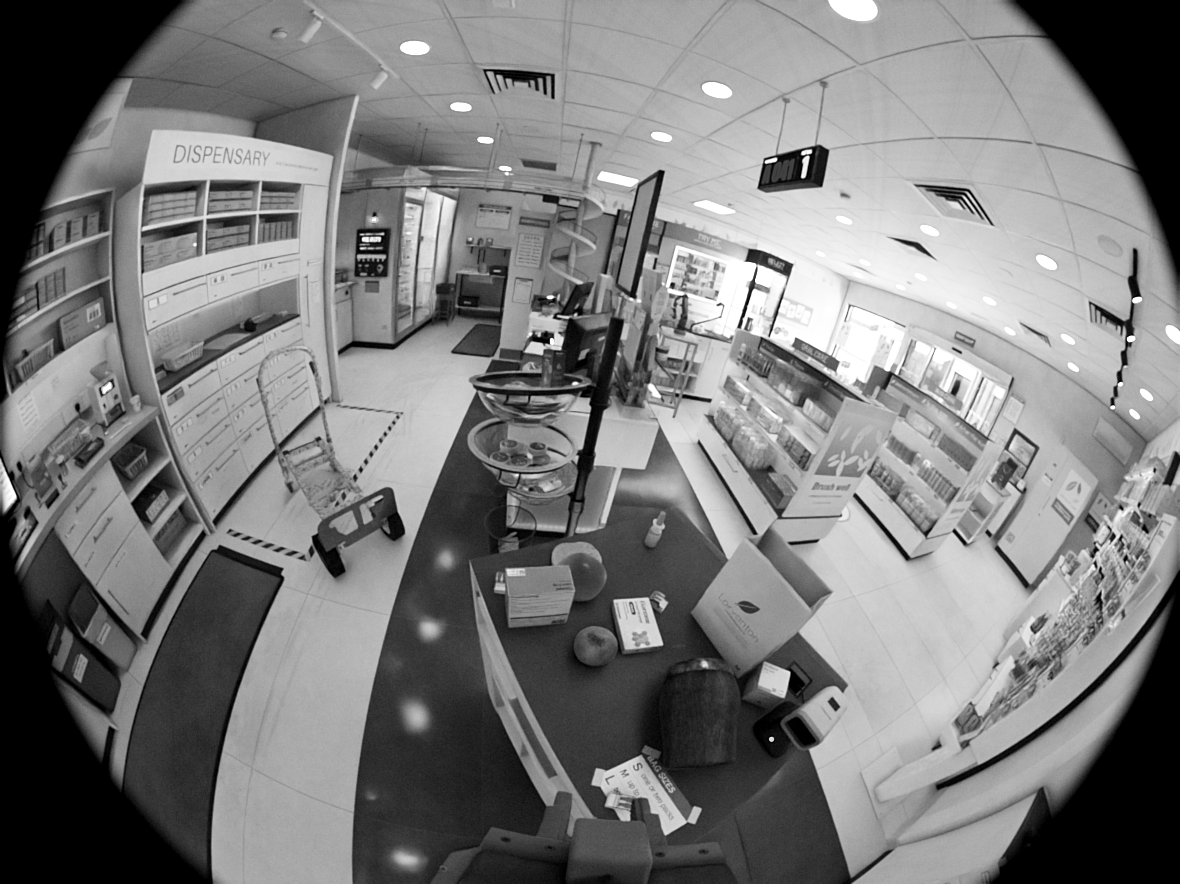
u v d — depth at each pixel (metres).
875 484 2.856
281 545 1.387
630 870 0.054
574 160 3.823
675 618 0.641
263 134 1.261
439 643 1.295
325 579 1.348
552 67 1.378
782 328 7.243
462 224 5.480
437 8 0.637
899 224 2.096
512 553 0.714
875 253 3.474
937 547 2.363
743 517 2.572
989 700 0.691
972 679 1.067
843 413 1.730
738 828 0.673
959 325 3.859
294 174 1.330
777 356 2.766
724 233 6.072
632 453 1.465
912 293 4.438
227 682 0.620
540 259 3.916
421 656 1.209
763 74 1.002
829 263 5.910
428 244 5.514
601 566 0.666
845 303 6.953
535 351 1.880
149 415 0.676
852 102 0.882
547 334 2.478
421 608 1.423
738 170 2.763
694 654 0.568
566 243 3.815
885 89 0.634
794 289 6.799
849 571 2.154
